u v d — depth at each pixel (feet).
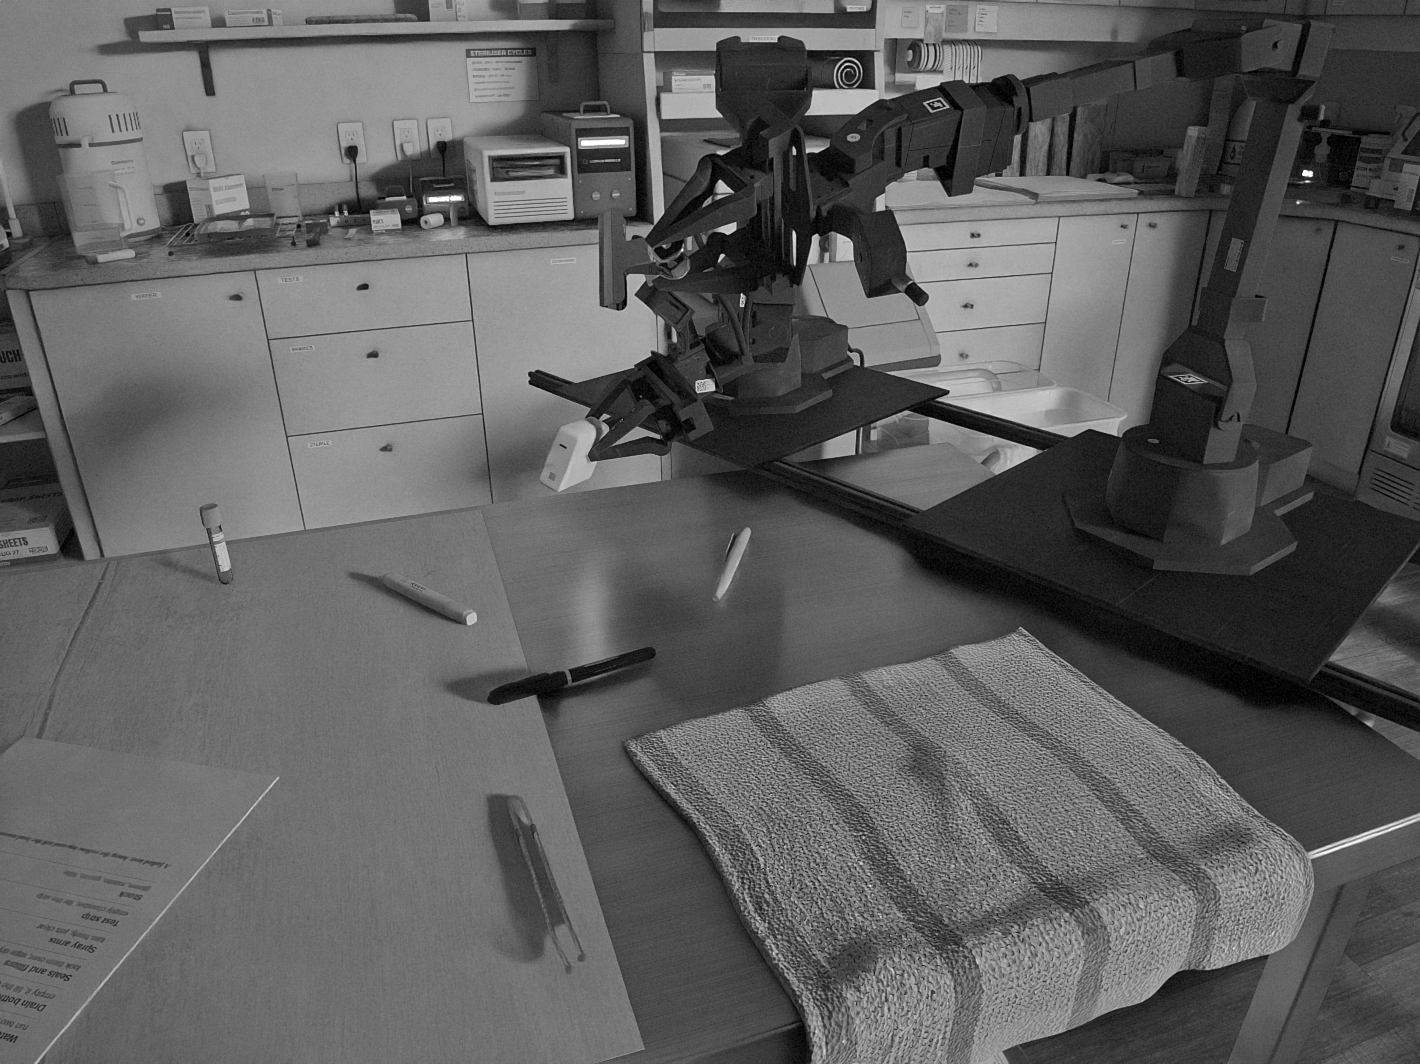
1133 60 2.443
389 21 8.686
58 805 2.114
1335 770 2.205
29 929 1.803
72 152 8.132
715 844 2.011
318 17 8.506
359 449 8.837
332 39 9.172
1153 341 11.149
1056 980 1.798
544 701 2.484
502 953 1.781
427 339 8.627
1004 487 3.436
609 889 1.926
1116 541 2.994
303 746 2.316
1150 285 10.813
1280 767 2.220
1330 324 10.422
